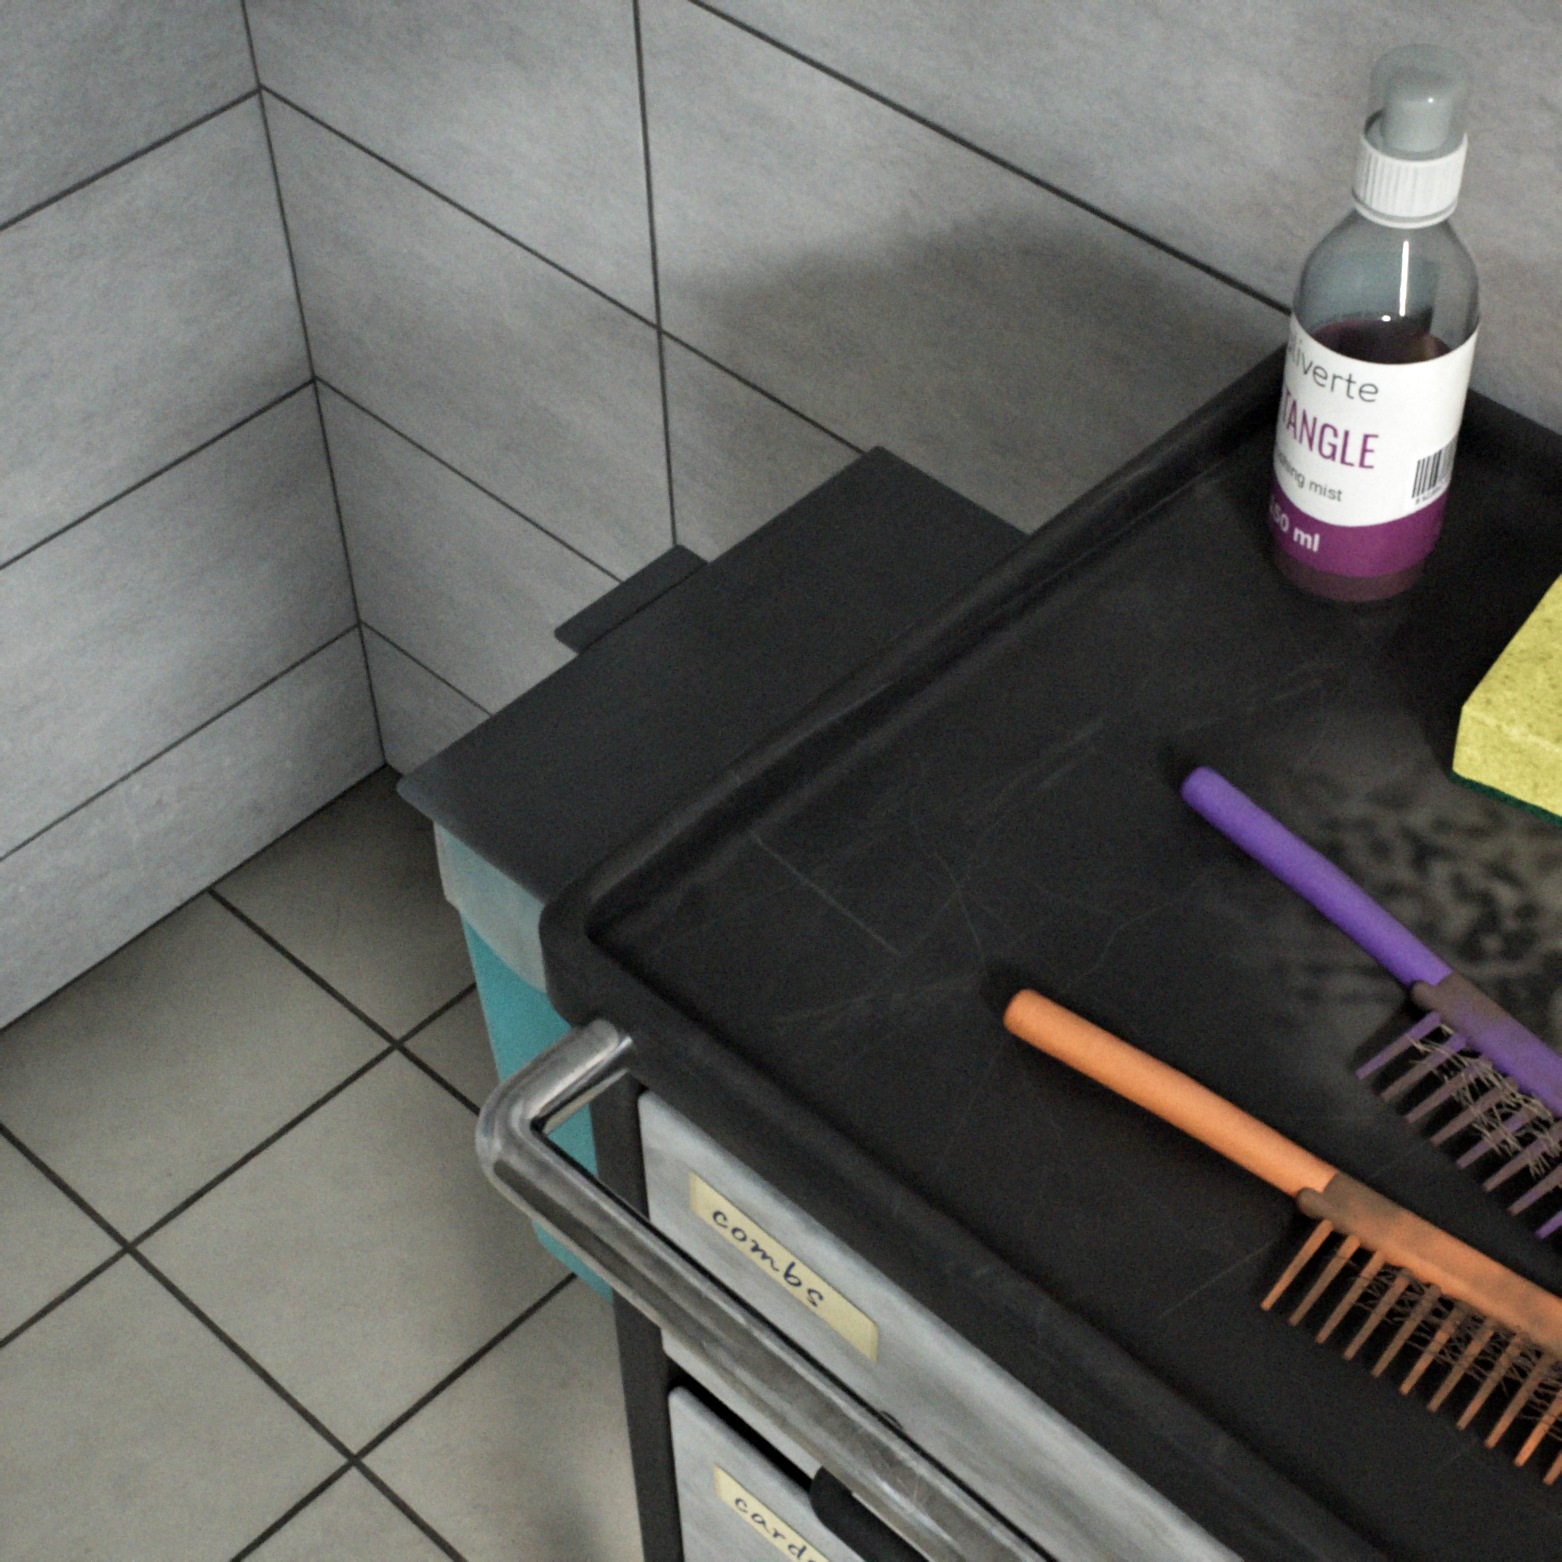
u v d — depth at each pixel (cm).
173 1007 187.5
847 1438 68.0
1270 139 110.0
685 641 98.4
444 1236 175.0
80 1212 177.0
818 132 129.2
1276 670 86.2
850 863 81.6
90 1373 169.4
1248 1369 70.3
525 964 96.1
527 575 171.4
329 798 198.5
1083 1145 74.8
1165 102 112.9
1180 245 116.6
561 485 162.7
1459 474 91.8
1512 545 89.5
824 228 132.6
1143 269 118.9
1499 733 80.4
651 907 80.4
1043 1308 69.2
